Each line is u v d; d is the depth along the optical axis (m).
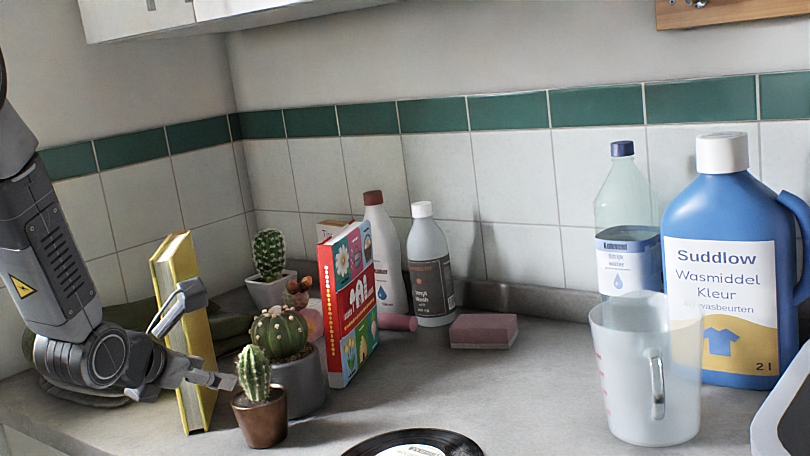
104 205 1.470
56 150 1.399
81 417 1.151
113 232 1.486
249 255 1.725
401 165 1.426
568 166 1.210
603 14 1.122
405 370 1.160
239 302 1.600
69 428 1.119
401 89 1.392
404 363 1.186
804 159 0.994
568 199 1.224
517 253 1.311
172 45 1.571
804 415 0.641
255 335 1.045
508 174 1.283
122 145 1.492
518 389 1.051
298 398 1.046
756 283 0.927
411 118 1.383
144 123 1.533
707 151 0.938
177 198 1.585
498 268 1.344
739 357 0.959
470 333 1.201
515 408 1.000
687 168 1.092
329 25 1.463
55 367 0.691
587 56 1.154
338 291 1.104
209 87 1.639
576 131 1.186
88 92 1.446
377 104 1.425
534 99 1.218
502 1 1.220
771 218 0.910
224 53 1.663
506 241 1.320
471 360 1.164
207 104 1.637
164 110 1.564
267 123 1.631
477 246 1.361
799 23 0.967
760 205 0.915
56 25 1.397
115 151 1.482
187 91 1.601
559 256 1.261
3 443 1.353
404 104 1.385
